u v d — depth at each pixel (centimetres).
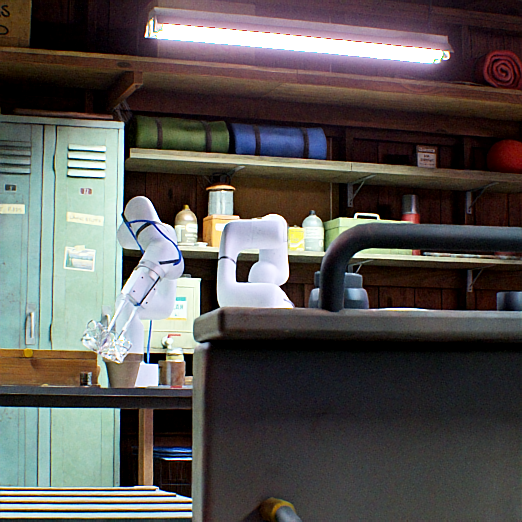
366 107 642.3
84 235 553.1
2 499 252.6
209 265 621.2
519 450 103.0
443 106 638.0
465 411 102.5
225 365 99.3
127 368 378.2
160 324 582.7
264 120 629.6
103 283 553.6
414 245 96.2
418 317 96.3
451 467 101.8
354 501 100.2
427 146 644.0
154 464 609.1
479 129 661.3
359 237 95.2
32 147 549.9
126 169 605.5
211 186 600.7
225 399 99.1
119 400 355.6
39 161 550.3
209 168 602.5
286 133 605.5
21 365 368.8
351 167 607.1
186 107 616.2
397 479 100.9
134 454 592.5
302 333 94.7
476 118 661.4
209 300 624.5
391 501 100.7
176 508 239.2
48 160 551.7
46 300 545.9
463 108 641.7
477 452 102.4
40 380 370.1
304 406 100.2
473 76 619.9
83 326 549.4
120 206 559.1
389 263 631.1
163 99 613.3
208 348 99.4
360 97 621.6
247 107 625.3
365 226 95.5
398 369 101.8
